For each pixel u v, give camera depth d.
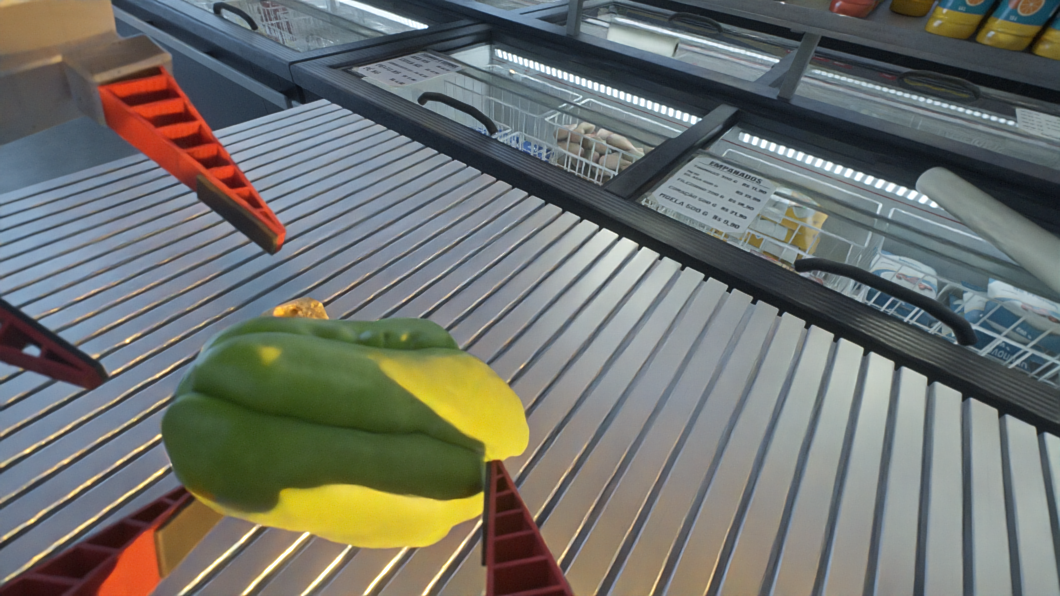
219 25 1.551
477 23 1.851
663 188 1.012
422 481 0.132
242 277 0.598
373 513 0.127
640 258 0.698
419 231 0.702
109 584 0.101
